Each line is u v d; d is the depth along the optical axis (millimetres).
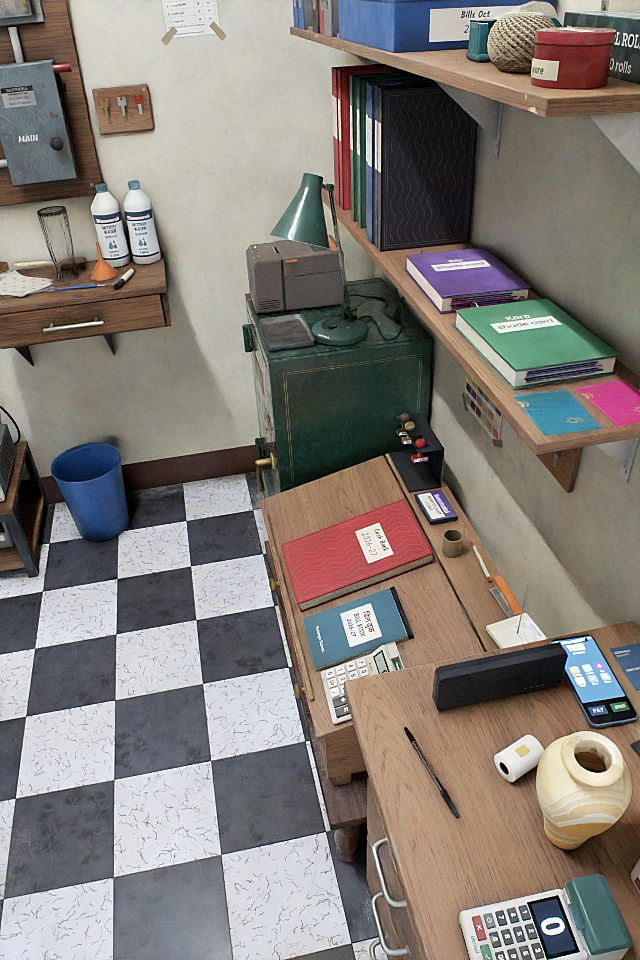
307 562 1645
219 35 1901
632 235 994
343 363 1870
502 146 1335
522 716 1012
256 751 1806
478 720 1011
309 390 1897
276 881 1538
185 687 1977
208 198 2156
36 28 1789
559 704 1025
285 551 1695
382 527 1660
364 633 1464
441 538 1630
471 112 1308
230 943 1438
